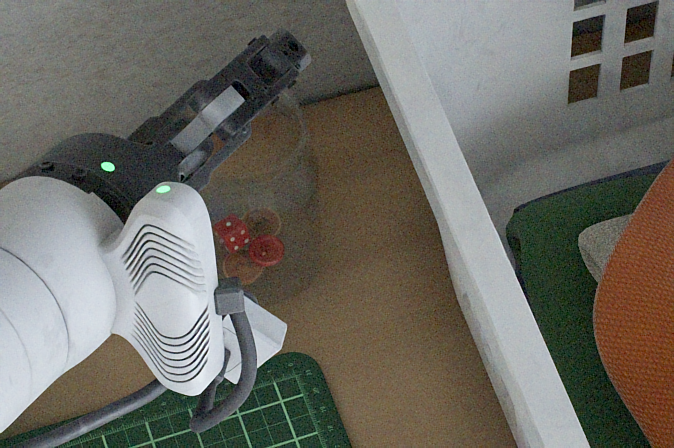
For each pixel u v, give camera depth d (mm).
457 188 789
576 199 1032
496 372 974
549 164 1108
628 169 1106
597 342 931
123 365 1037
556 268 1005
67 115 1080
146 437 1008
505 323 751
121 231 724
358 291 1064
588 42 1166
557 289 998
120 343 1045
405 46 832
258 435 1009
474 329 1014
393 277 1069
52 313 690
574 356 977
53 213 712
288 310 1057
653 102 1109
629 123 1117
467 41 1011
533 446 734
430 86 819
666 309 915
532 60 1049
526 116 1082
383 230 1087
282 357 1036
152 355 729
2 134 1076
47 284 692
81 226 714
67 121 1085
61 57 1035
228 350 781
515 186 1099
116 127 1105
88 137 762
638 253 935
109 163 745
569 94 1143
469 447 1008
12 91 1047
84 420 732
